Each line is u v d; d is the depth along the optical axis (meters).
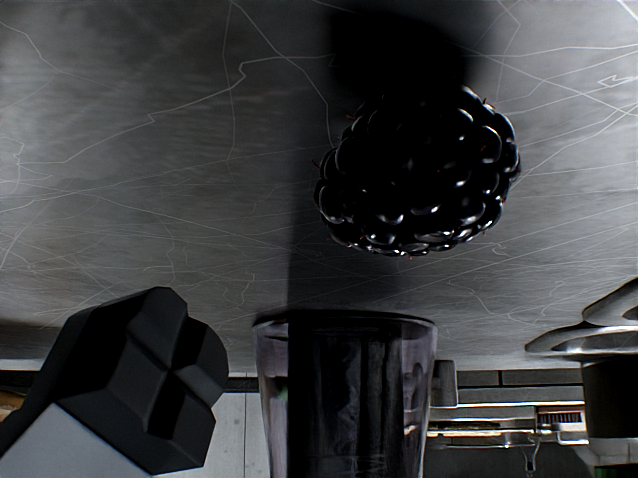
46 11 0.065
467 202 0.071
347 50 0.073
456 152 0.069
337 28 0.069
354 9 0.066
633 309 0.239
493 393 1.415
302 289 0.201
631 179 0.110
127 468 0.076
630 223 0.134
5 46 0.072
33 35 0.070
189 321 0.084
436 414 1.439
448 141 0.070
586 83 0.079
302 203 0.124
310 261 0.167
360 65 0.076
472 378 1.446
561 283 0.192
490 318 0.254
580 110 0.086
